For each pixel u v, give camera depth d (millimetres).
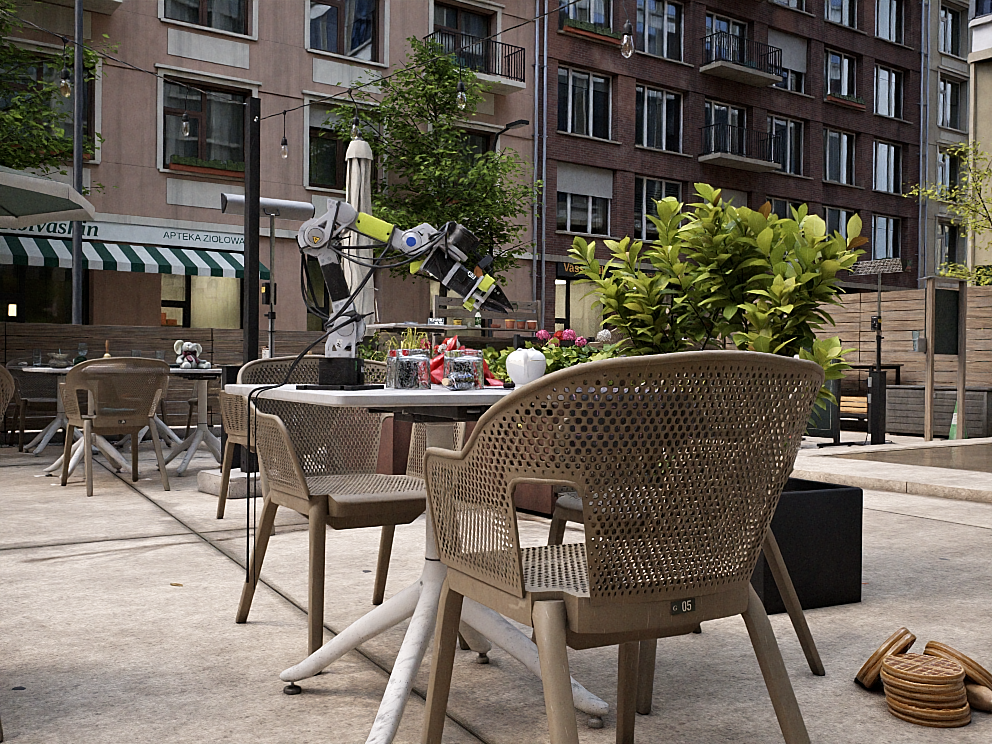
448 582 1766
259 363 2978
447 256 2078
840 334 13203
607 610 1472
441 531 1729
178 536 4477
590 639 1582
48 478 6621
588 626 1472
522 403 1395
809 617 3140
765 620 1644
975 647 2820
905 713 2217
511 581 1526
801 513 3223
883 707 2313
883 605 3309
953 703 2201
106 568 3772
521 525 4882
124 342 9816
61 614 3083
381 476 3026
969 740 2113
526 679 2492
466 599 2233
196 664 2588
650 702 2252
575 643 1570
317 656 2335
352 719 2200
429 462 1683
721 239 3437
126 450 8750
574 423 1380
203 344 10276
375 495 2635
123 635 2854
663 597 1504
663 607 1509
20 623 2972
